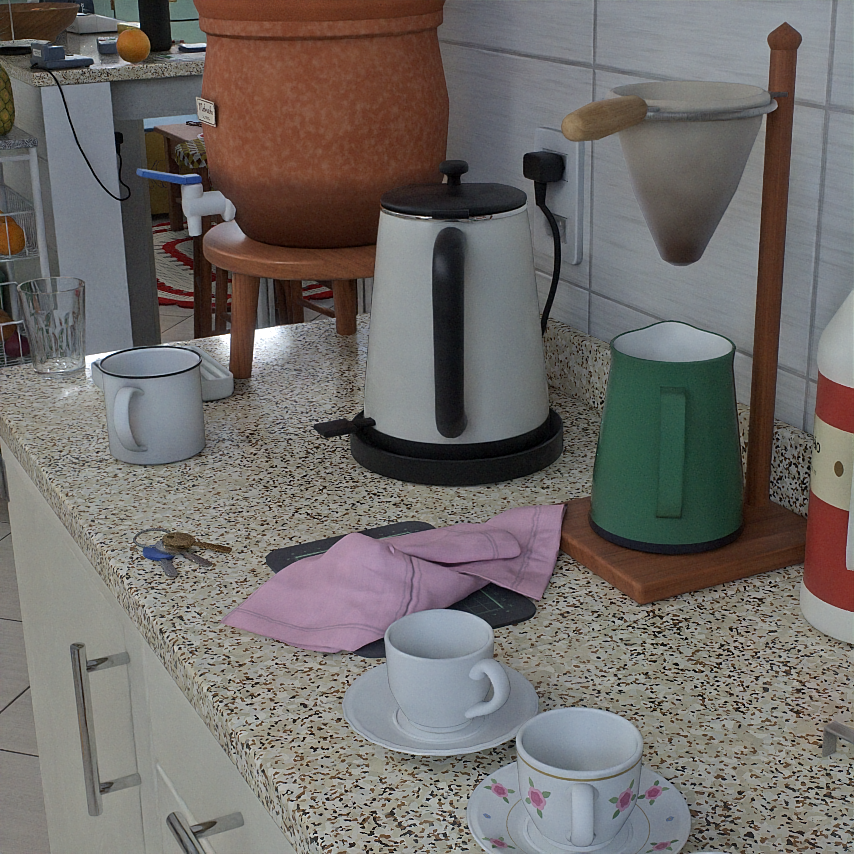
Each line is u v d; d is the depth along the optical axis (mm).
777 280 1055
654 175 973
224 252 1409
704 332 1070
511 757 832
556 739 767
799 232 1108
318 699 896
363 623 954
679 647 947
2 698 2690
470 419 1198
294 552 1086
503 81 1456
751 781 805
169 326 4943
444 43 1550
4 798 2394
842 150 1053
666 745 840
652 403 1014
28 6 3896
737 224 1171
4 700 2683
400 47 1346
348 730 862
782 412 1161
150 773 1176
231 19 1330
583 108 867
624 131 972
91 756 1181
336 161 1344
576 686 904
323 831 771
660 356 1093
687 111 937
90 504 1186
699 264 1224
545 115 1397
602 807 717
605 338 1370
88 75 3245
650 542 1036
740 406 1192
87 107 3265
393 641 854
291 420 1362
